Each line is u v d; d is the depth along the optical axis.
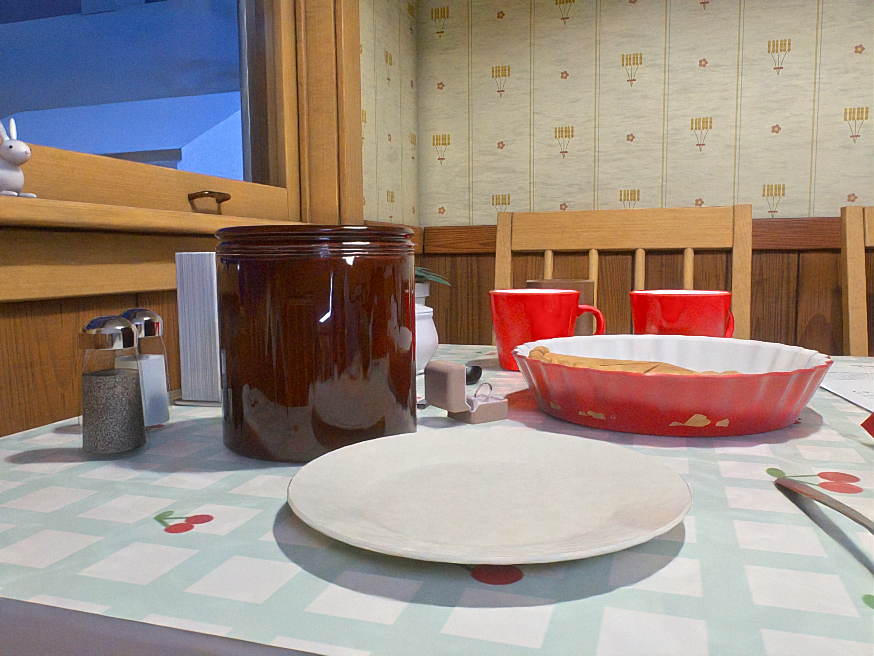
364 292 0.416
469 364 0.803
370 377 0.423
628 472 0.360
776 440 0.462
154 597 0.255
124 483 0.385
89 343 0.423
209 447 0.458
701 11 1.341
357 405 0.420
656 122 1.385
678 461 0.417
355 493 0.345
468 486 0.360
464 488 0.357
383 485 0.363
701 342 0.651
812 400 0.587
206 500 0.357
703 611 0.241
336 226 0.406
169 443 0.469
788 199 1.327
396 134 1.411
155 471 0.407
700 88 1.355
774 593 0.253
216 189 0.956
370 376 0.423
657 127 1.385
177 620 0.238
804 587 0.258
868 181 1.284
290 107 1.138
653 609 0.243
